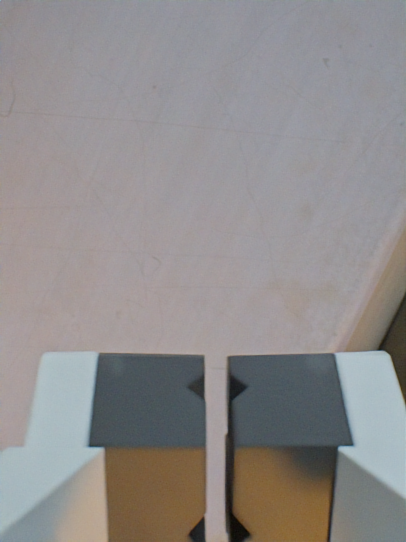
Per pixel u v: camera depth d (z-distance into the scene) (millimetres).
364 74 219
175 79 225
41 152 230
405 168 217
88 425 95
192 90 225
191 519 96
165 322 226
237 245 223
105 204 228
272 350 222
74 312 229
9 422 232
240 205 223
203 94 224
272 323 222
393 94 218
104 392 99
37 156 230
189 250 225
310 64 220
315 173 220
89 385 100
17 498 85
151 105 226
